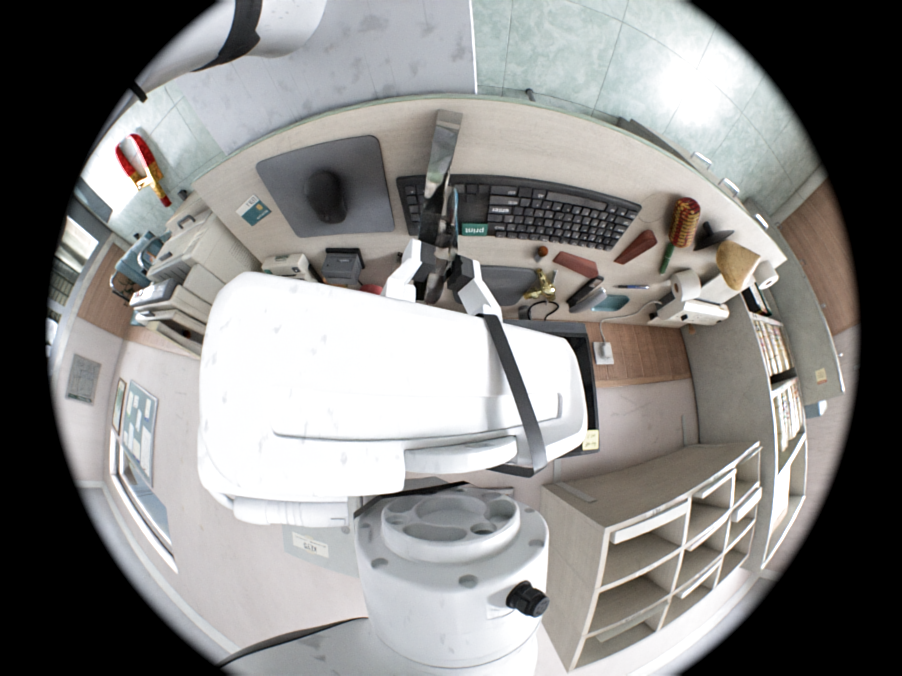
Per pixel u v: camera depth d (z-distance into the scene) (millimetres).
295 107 164
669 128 414
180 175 470
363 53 118
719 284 340
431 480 142
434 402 79
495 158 243
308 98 158
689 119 322
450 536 61
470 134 212
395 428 68
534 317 713
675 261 359
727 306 446
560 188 264
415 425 72
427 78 162
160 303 217
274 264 399
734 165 348
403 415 71
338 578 384
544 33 259
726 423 402
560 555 321
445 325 90
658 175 198
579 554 262
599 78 359
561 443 91
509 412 96
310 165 229
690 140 404
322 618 288
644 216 279
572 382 126
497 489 521
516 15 215
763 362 279
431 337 85
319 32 74
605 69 316
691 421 563
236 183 215
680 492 240
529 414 87
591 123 166
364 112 174
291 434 50
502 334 104
